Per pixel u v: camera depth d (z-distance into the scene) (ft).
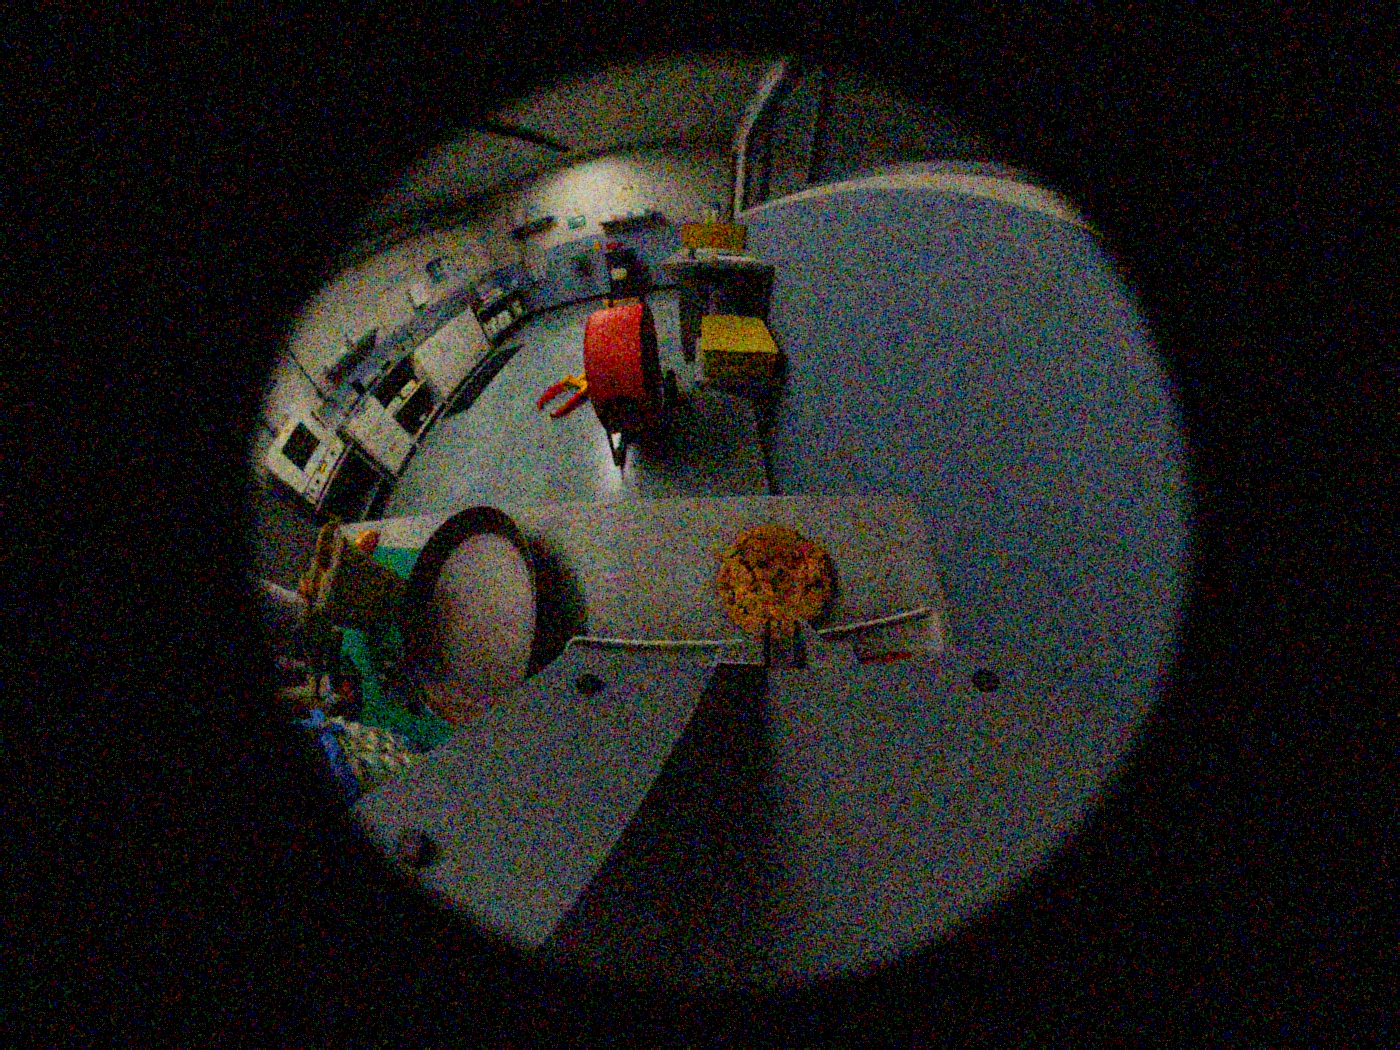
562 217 5.148
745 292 4.346
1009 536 0.539
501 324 7.427
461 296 5.185
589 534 0.670
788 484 3.201
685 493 4.074
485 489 4.010
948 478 0.837
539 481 4.115
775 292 2.770
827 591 0.584
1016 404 0.439
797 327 2.290
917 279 0.657
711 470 4.305
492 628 0.498
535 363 6.452
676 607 0.594
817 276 1.575
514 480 4.120
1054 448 0.328
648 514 0.706
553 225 5.352
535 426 4.841
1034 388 0.348
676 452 4.469
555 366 6.193
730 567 0.601
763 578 0.578
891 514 0.742
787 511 0.728
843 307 1.368
